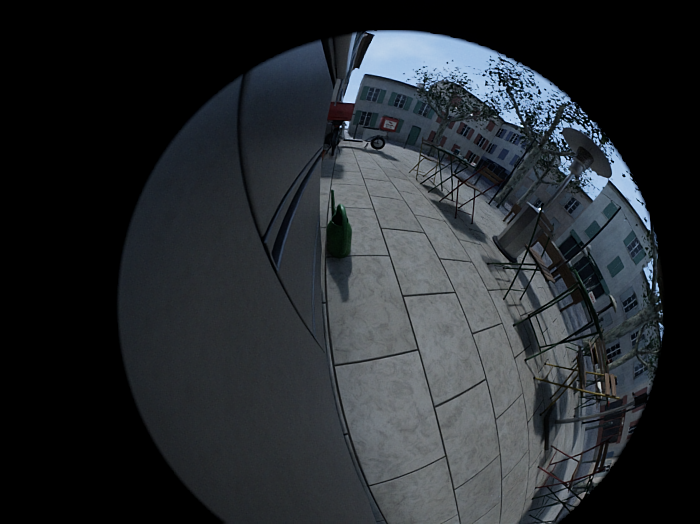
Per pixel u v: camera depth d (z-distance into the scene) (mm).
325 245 876
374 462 432
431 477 425
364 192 1349
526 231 1300
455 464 476
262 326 77
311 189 249
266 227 80
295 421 89
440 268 1068
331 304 717
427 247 1144
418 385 654
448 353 773
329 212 1045
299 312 192
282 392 85
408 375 665
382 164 2215
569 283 1587
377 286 839
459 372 738
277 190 84
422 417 584
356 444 459
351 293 775
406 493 359
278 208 102
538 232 1203
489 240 1716
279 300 115
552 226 770
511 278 1435
